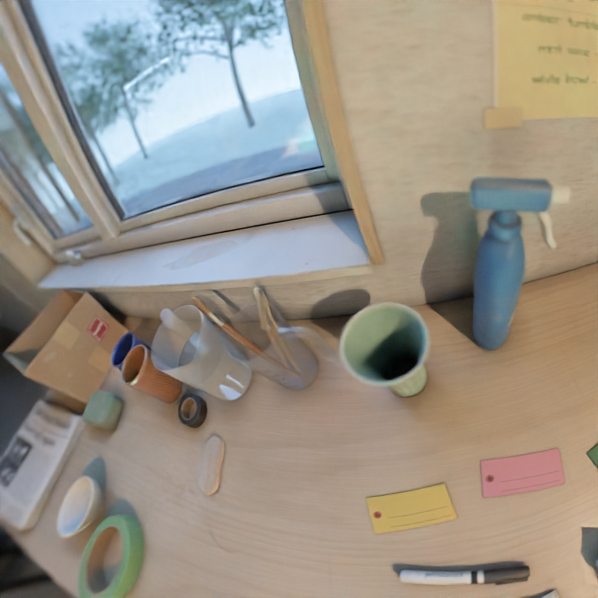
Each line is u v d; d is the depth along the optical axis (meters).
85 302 0.193
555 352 0.319
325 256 0.331
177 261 0.325
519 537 0.121
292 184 0.403
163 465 0.117
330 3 0.161
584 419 0.230
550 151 0.285
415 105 0.230
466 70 0.218
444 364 0.325
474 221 0.328
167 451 0.139
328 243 0.353
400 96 0.223
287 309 0.375
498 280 0.239
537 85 0.235
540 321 0.366
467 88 0.229
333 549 0.106
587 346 0.316
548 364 0.306
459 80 0.223
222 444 0.185
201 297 0.329
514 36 0.203
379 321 0.265
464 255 0.362
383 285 0.371
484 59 0.214
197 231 0.380
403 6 0.175
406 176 0.273
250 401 0.257
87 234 0.310
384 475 0.197
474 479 0.191
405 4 0.175
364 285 0.365
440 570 0.094
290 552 0.089
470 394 0.285
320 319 0.394
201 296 0.327
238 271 0.309
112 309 0.311
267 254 0.339
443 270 0.374
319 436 0.233
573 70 0.229
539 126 0.264
